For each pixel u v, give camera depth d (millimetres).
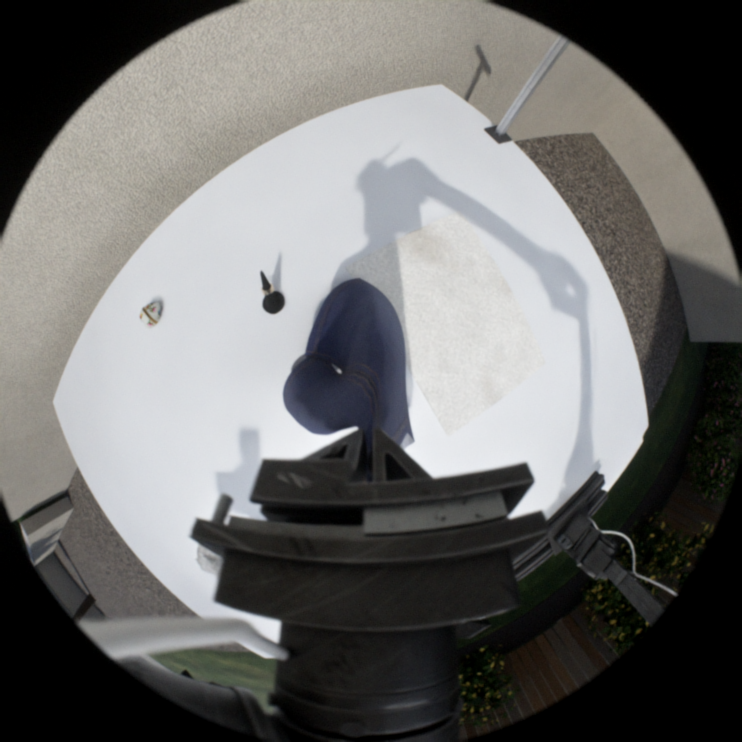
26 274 172
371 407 132
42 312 299
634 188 1139
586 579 1339
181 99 213
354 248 431
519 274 442
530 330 444
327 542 54
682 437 1313
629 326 1208
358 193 425
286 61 258
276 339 436
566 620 1291
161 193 426
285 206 423
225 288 428
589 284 447
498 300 439
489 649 1354
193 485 446
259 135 469
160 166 348
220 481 447
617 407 467
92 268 408
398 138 419
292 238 427
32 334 288
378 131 416
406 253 430
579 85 391
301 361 323
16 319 192
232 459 445
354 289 324
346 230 429
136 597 1235
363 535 62
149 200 413
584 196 1148
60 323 402
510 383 448
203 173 475
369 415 127
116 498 442
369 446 112
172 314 426
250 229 423
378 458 106
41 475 616
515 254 439
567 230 439
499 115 770
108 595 1242
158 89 146
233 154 482
